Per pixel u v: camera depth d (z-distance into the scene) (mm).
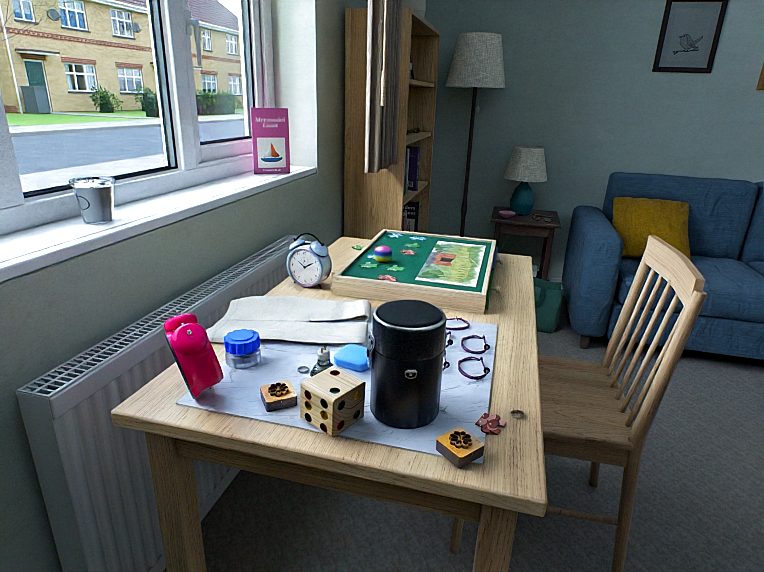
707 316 2393
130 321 1124
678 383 2339
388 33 1953
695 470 1783
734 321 2363
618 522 1287
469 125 3207
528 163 2898
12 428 873
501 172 3254
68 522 923
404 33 2107
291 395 798
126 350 986
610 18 2829
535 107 3077
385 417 759
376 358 743
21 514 911
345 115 2283
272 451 721
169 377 873
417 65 2867
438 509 732
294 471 777
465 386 876
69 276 951
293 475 780
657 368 1185
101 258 1021
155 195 1417
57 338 941
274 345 991
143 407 789
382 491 747
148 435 817
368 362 759
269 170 1860
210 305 1251
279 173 1880
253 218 1613
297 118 2035
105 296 1044
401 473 676
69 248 950
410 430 755
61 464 871
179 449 824
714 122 2871
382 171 2327
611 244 2376
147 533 1118
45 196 1097
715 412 2127
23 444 898
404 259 1414
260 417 771
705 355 2614
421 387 734
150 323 1094
